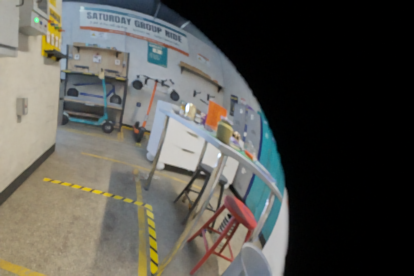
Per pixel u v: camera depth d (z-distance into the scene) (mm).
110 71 2973
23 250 1024
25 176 1583
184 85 2421
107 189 1532
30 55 1010
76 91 3338
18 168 1422
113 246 1049
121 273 905
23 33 818
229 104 1805
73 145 2373
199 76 2053
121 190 1532
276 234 570
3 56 681
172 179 1802
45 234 1119
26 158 1503
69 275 905
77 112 3560
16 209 1296
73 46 2907
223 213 1353
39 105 1415
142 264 942
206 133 455
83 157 2056
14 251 1017
